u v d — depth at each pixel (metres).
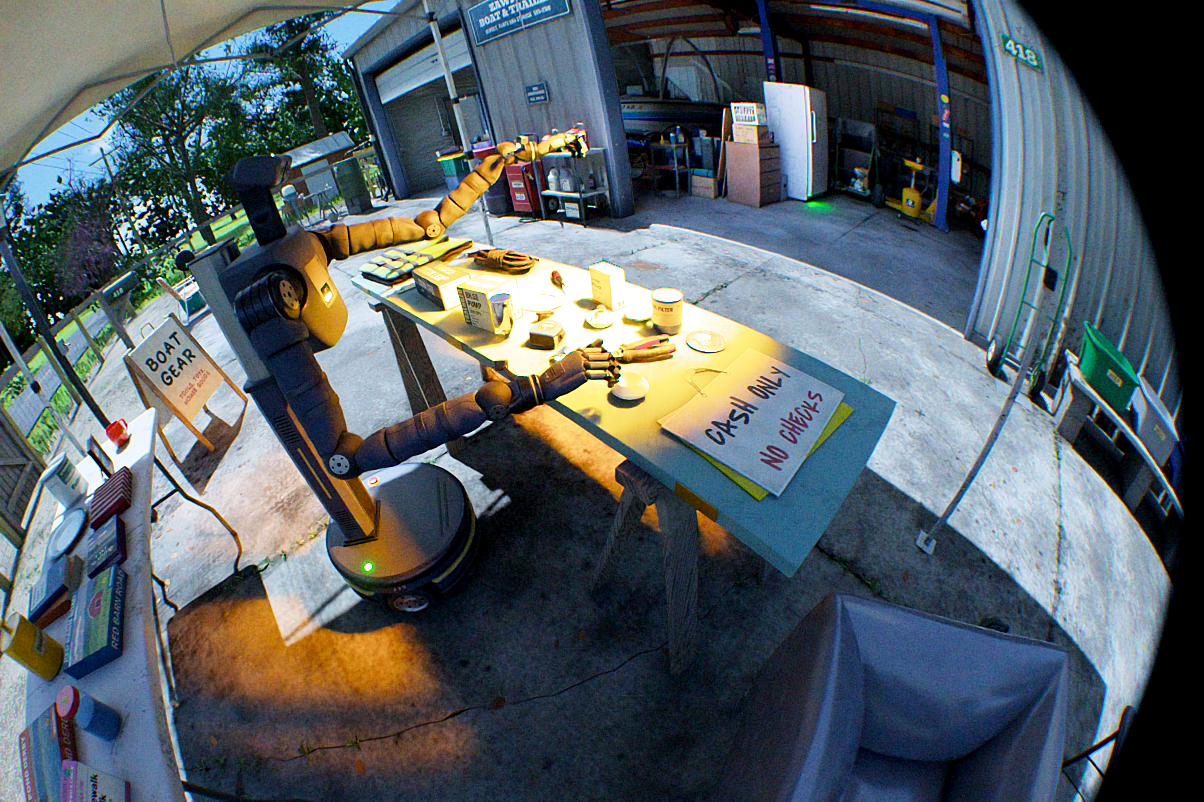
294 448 1.147
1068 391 0.834
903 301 2.207
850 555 1.188
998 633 0.316
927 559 1.036
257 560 1.829
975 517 1.026
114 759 0.500
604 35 2.913
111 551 0.883
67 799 0.321
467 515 1.436
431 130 8.026
